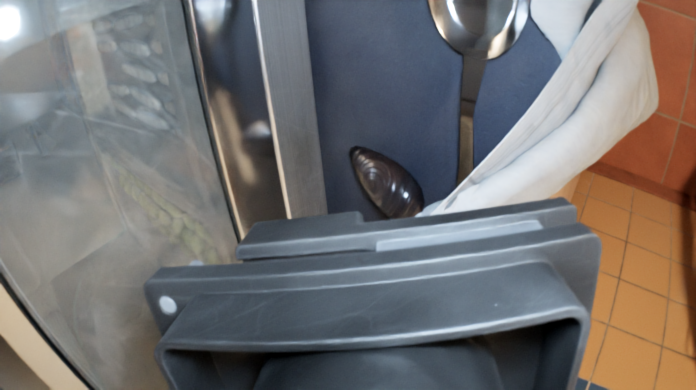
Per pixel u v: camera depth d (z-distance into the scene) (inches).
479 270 2.97
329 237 3.75
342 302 2.90
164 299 3.38
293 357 2.68
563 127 6.70
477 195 6.26
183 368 2.98
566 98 6.70
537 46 6.53
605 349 23.00
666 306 24.37
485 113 8.04
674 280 26.37
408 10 8.02
